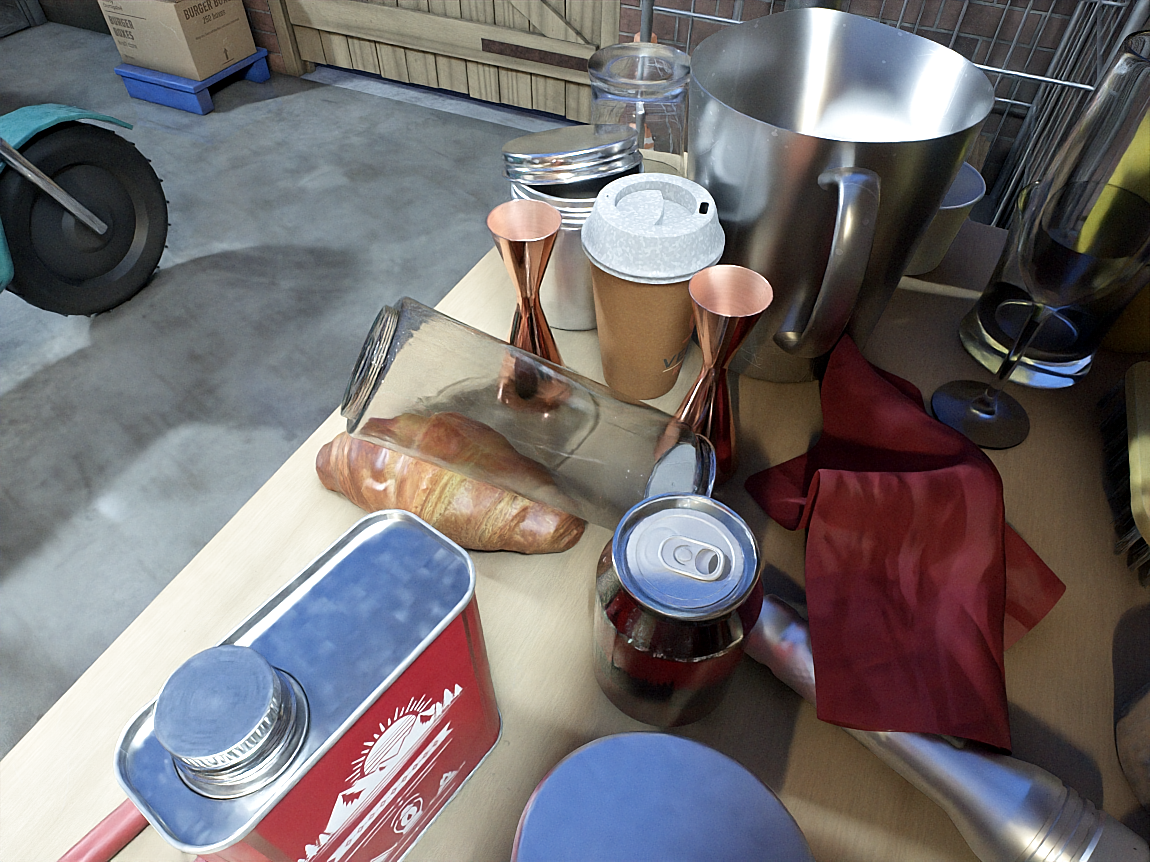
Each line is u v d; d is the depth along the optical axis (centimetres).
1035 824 26.2
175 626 35.8
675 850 19.4
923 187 36.1
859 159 34.0
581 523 38.7
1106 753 31.8
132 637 35.4
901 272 42.2
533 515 37.2
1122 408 43.2
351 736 20.6
